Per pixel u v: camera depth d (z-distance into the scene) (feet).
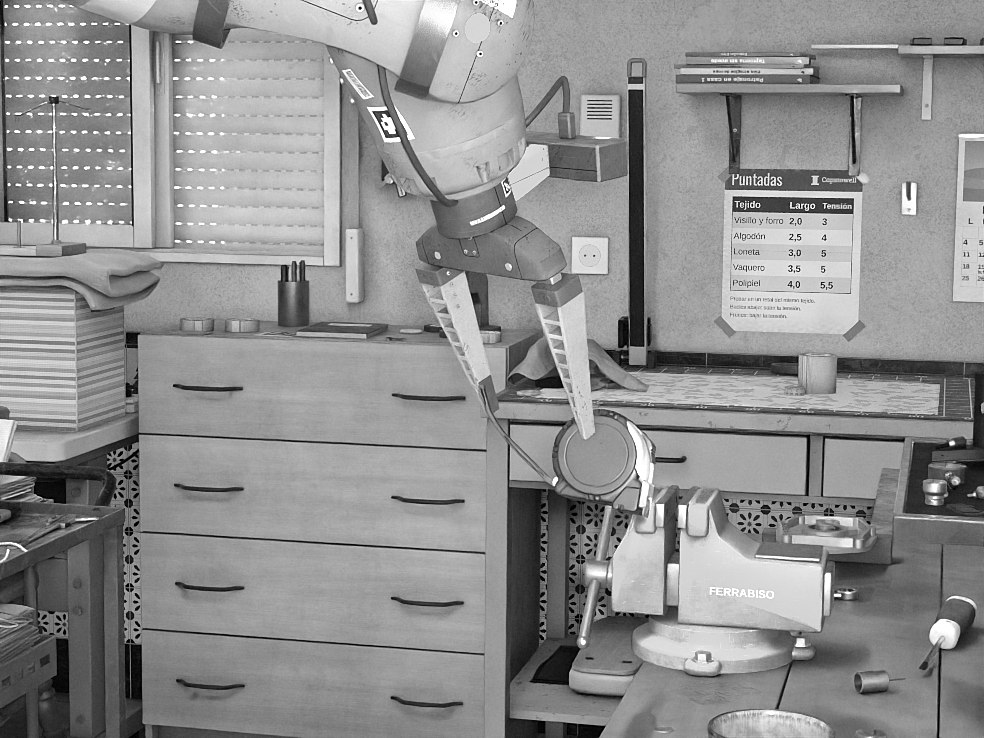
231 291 14.850
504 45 3.894
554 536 14.151
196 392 13.602
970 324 13.566
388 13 3.751
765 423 11.651
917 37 13.427
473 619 13.308
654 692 5.549
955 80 13.400
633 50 13.905
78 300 13.097
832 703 5.460
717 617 5.857
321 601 13.560
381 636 13.484
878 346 13.735
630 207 13.521
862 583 6.921
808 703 5.458
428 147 4.074
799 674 5.752
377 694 13.541
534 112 4.406
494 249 4.253
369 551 13.432
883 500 8.973
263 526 13.598
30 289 13.124
